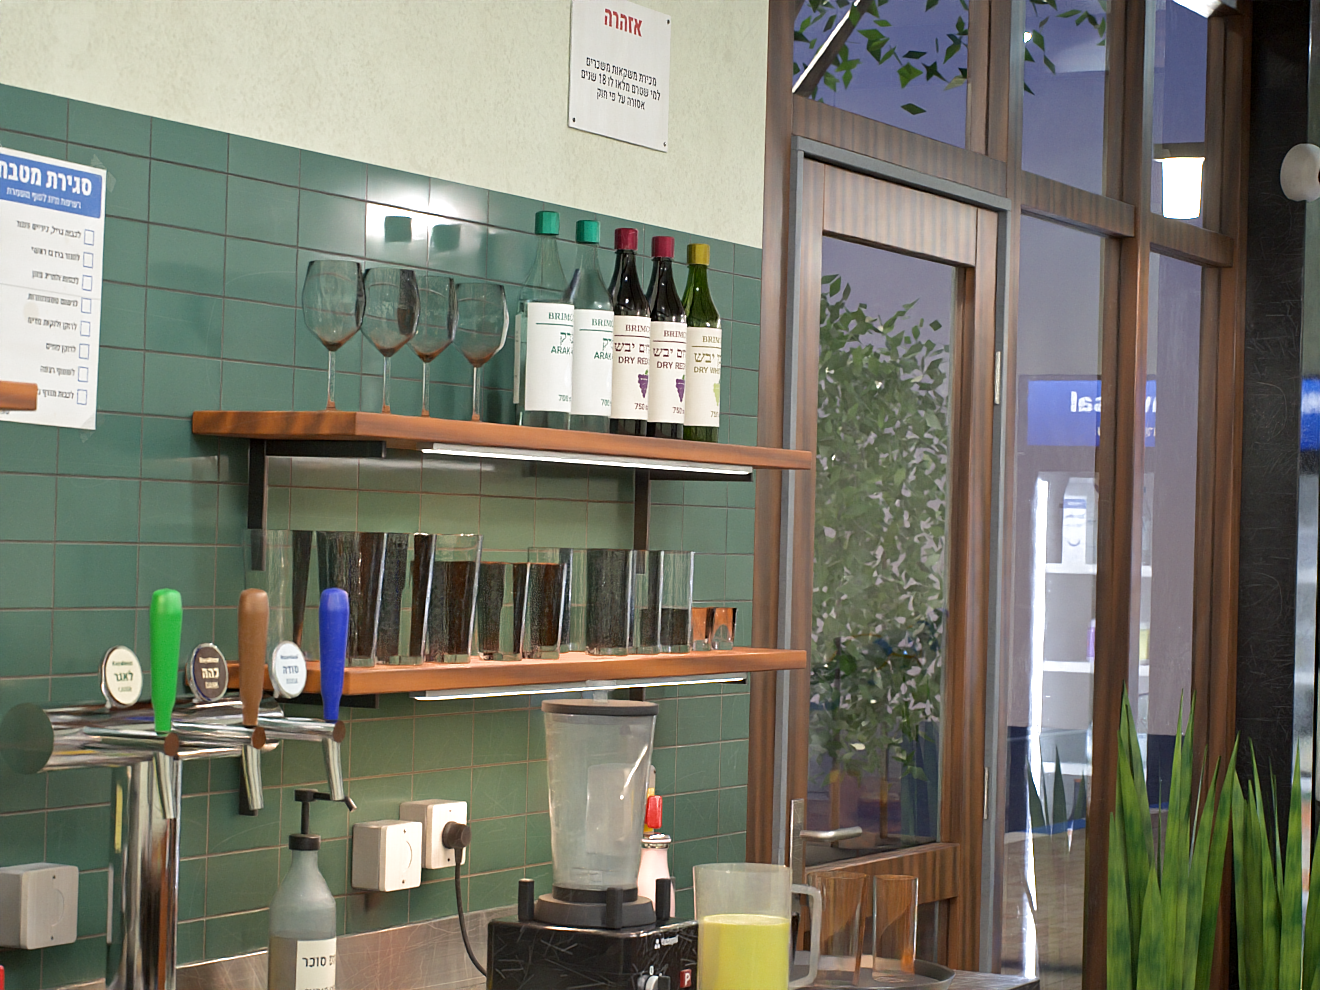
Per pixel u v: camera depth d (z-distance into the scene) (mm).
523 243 4274
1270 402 7169
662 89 4619
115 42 3471
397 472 4001
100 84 3448
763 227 4940
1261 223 7190
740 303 4872
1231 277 7150
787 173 5014
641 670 4101
